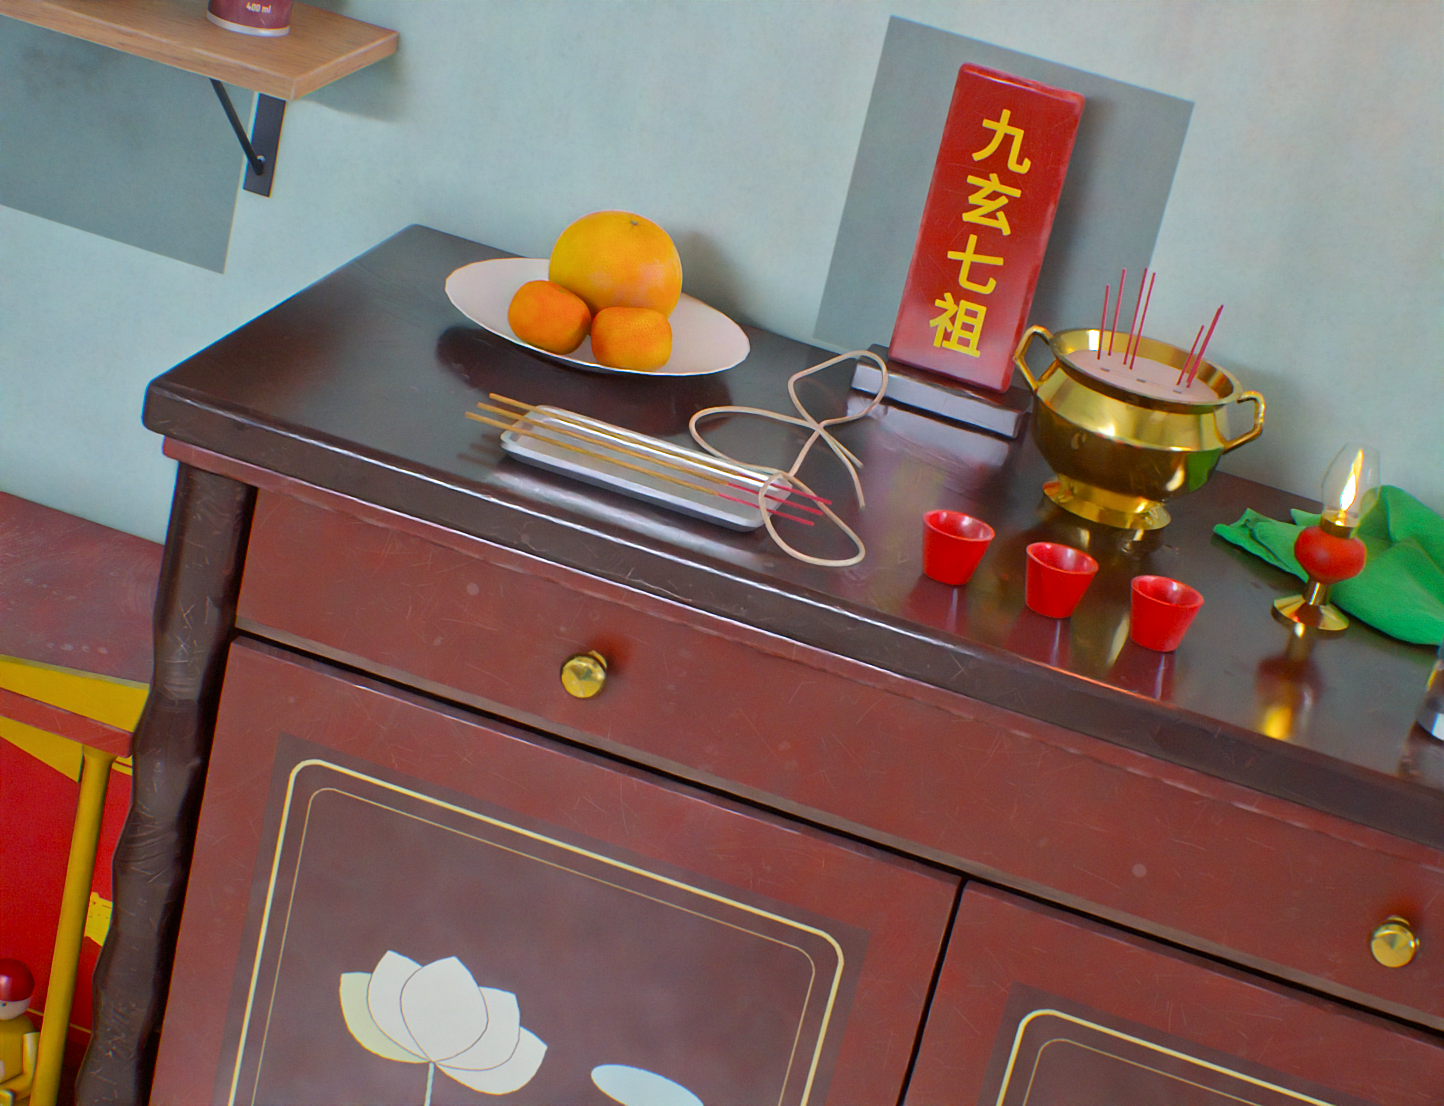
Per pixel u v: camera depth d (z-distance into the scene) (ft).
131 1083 8.283
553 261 8.378
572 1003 7.882
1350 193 8.366
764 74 8.687
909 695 7.324
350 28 8.833
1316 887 7.273
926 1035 7.652
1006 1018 7.580
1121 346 8.190
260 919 8.048
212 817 7.996
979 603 7.420
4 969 9.640
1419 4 8.172
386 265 8.658
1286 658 7.532
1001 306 8.460
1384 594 7.861
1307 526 8.282
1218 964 7.446
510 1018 7.943
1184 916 7.381
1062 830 7.396
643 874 7.720
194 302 9.353
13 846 10.008
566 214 8.963
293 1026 8.120
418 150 9.022
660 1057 7.863
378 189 9.090
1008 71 8.507
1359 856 7.223
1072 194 8.563
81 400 9.552
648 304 8.336
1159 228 8.529
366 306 8.328
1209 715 7.127
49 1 8.415
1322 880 7.264
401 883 7.907
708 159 8.803
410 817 7.843
